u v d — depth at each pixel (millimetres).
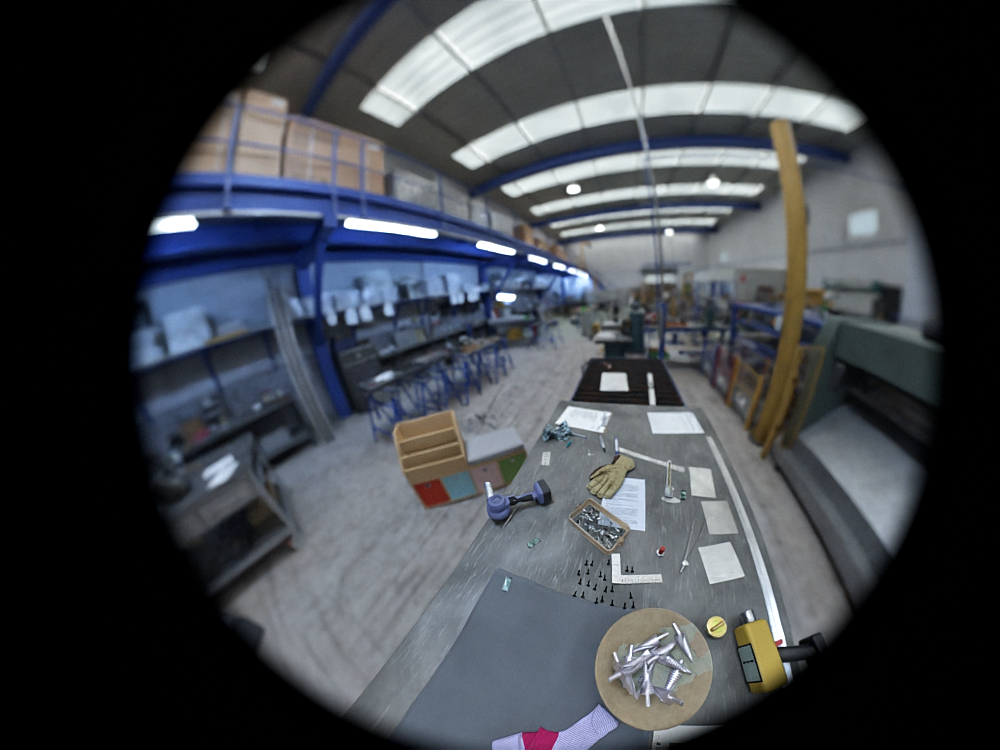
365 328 3889
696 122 2963
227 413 1397
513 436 1840
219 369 1324
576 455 961
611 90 2594
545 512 681
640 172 6206
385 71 1430
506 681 187
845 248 2617
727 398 2343
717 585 302
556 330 9401
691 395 2789
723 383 2495
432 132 3414
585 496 727
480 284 7773
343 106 1720
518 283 9499
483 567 487
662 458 831
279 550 774
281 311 1973
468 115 3150
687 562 393
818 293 1306
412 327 5115
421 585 893
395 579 898
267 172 851
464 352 3763
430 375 5300
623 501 671
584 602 365
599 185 7294
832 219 2778
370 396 2479
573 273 18194
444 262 5906
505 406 3315
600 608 342
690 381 3207
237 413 1517
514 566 490
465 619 331
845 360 751
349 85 1370
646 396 1583
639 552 474
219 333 1187
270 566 611
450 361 5989
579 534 578
